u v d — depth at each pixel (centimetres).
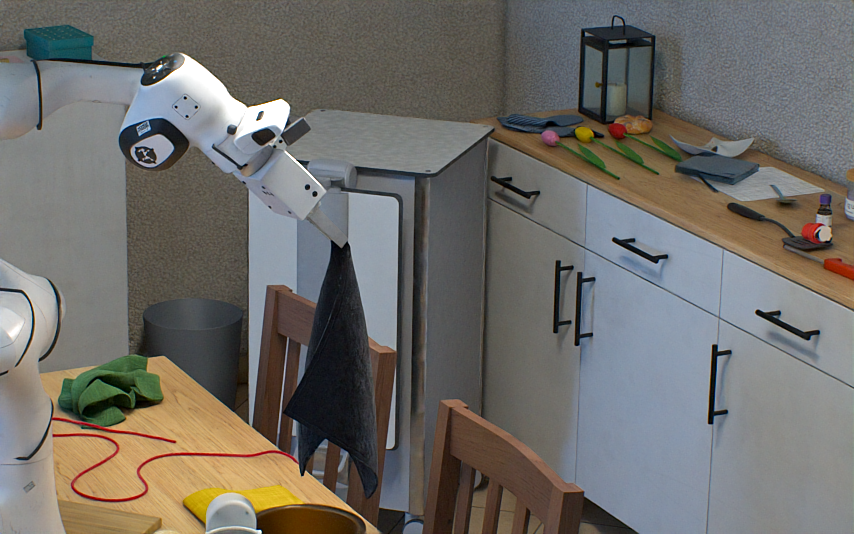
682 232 518.9
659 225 526.6
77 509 389.3
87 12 620.2
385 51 659.5
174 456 414.8
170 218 645.5
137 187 639.0
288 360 446.6
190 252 650.6
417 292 546.1
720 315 509.8
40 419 369.0
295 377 445.2
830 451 480.9
